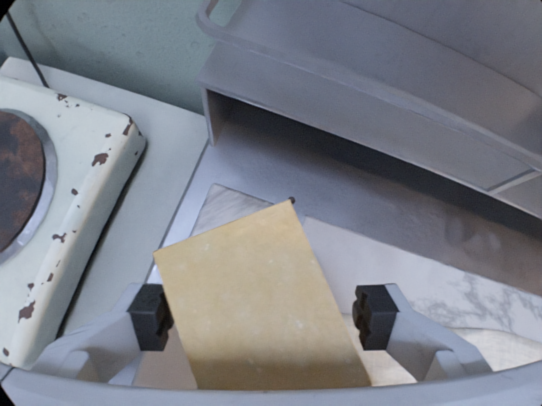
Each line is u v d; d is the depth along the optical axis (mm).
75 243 242
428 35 182
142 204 318
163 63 329
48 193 232
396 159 244
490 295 207
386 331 91
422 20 173
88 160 251
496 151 161
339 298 191
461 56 182
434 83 169
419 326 81
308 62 110
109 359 80
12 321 201
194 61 311
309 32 166
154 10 257
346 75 110
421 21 174
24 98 259
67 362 64
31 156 231
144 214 315
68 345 69
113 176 272
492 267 228
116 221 308
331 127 148
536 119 178
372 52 169
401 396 53
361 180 233
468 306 202
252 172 221
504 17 149
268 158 227
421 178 243
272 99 148
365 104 156
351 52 166
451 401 51
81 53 351
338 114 151
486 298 206
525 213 250
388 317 89
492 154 160
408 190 237
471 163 155
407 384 57
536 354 197
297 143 235
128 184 322
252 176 220
